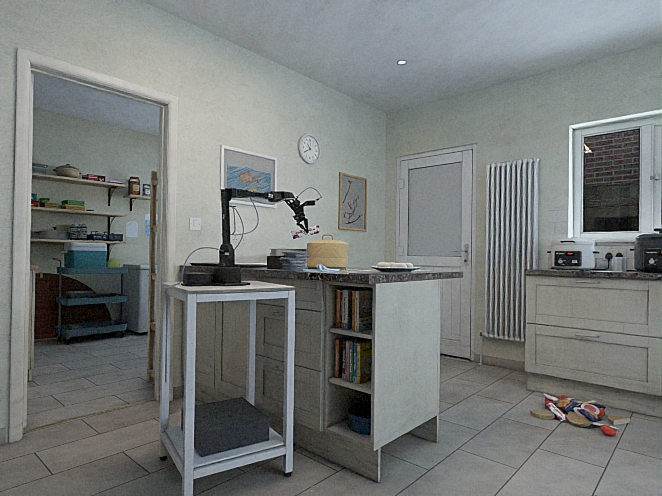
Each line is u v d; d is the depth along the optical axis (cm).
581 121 341.9
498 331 378.7
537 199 358.8
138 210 556.0
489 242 385.8
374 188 454.9
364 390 186.3
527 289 311.9
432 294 218.6
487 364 389.3
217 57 308.5
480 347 387.7
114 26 254.9
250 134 331.1
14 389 217.5
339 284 195.2
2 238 214.9
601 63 333.3
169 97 279.4
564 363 295.3
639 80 316.6
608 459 207.7
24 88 220.1
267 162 343.5
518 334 364.1
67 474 186.4
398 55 335.0
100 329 464.9
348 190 421.2
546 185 358.7
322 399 200.7
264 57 341.2
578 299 290.1
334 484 181.4
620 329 273.2
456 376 348.6
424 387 212.9
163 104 281.3
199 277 184.5
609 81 329.5
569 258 302.3
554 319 299.4
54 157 484.2
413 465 198.9
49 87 410.8
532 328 309.1
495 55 332.7
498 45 317.0
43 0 227.6
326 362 199.8
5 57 215.4
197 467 167.0
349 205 422.5
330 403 202.0
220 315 256.3
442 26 292.0
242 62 325.1
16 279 217.9
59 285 452.8
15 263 217.6
